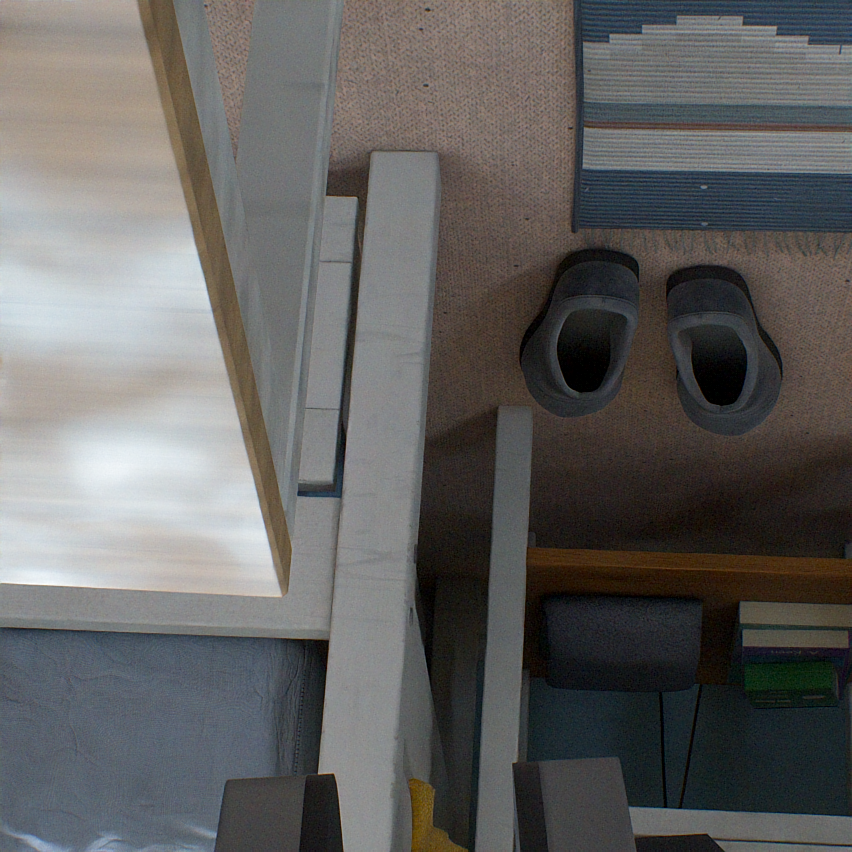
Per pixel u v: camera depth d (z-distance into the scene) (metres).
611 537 2.346
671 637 2.017
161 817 1.437
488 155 1.609
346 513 1.479
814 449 2.087
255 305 0.473
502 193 1.661
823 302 1.798
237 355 0.437
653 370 1.942
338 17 0.631
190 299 0.403
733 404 1.825
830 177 1.599
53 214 0.375
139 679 1.479
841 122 1.527
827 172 1.592
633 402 2.010
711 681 2.275
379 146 1.607
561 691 2.508
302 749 1.468
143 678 1.478
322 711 1.524
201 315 0.409
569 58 1.482
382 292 1.554
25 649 1.494
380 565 1.460
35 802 1.449
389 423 1.507
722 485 2.187
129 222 0.376
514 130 1.574
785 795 2.438
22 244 0.386
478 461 2.167
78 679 1.484
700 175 1.608
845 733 2.255
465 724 2.419
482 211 1.689
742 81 1.486
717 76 1.482
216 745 1.452
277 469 0.534
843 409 1.996
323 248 1.583
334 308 1.560
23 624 1.480
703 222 1.674
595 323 1.833
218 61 1.512
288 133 0.599
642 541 2.352
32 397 0.451
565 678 2.135
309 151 0.596
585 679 2.136
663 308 1.826
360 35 1.471
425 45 1.478
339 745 1.406
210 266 0.393
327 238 1.586
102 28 0.320
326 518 1.486
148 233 0.380
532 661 2.248
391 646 1.434
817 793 2.437
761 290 1.785
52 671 1.483
